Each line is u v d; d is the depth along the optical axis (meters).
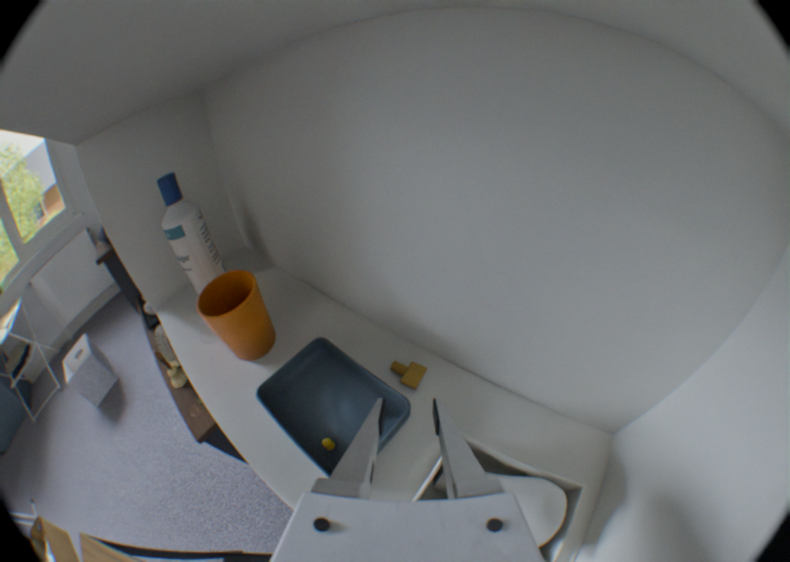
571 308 0.159
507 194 0.145
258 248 0.423
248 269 0.404
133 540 0.342
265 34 0.111
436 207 0.181
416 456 0.202
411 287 0.245
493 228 0.164
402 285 0.251
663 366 0.126
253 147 0.266
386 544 0.058
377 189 0.201
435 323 0.255
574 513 0.117
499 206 0.153
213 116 0.283
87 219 1.162
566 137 0.106
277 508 0.718
